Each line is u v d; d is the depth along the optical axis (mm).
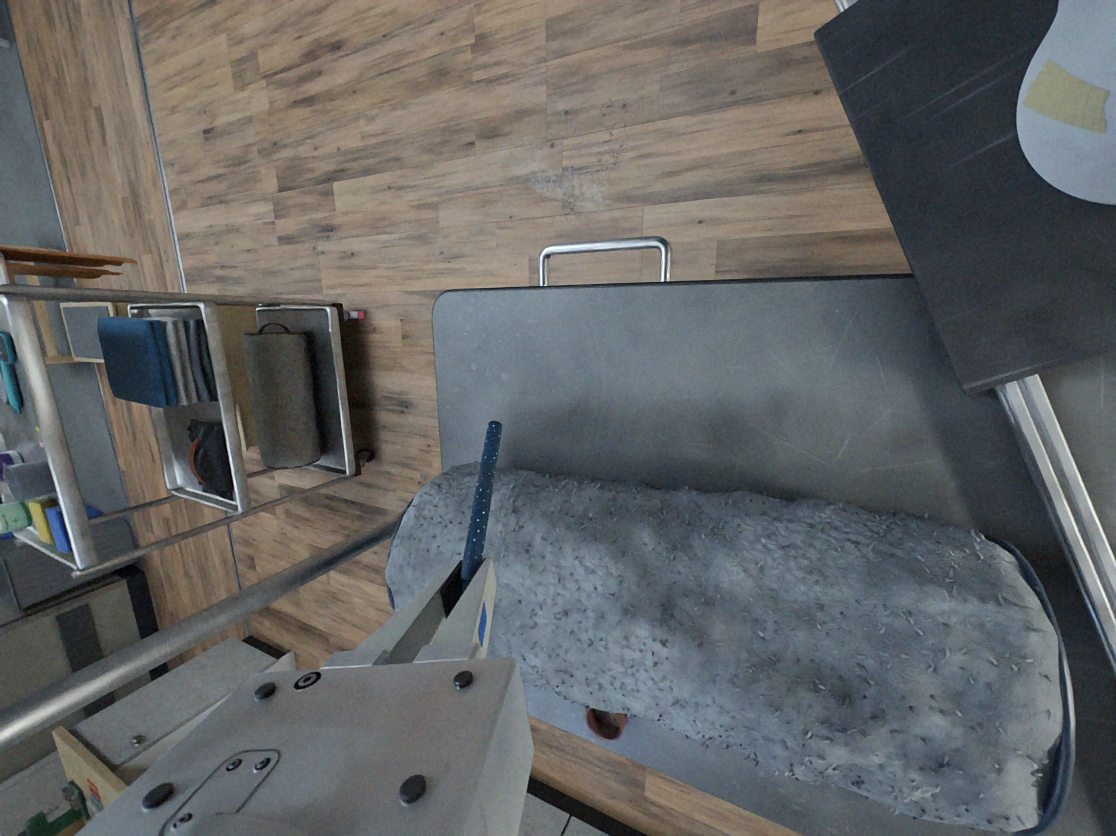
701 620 290
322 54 1495
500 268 1369
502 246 1350
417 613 203
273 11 1548
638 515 351
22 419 1060
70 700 307
